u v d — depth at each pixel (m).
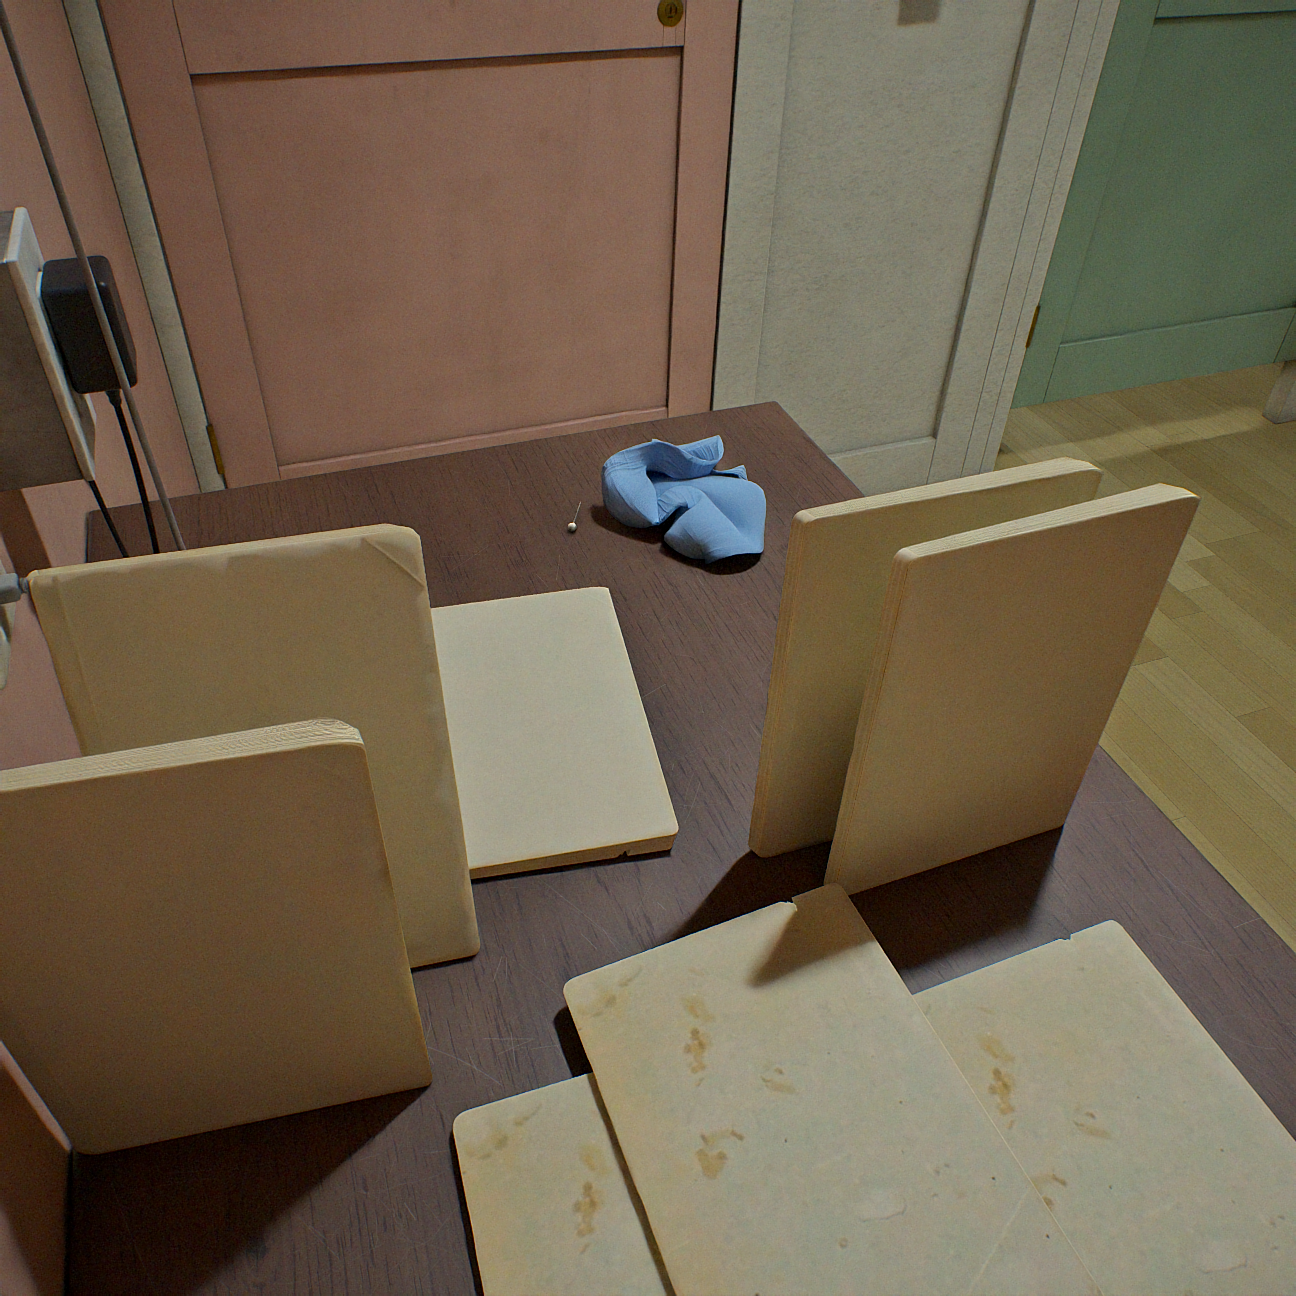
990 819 0.550
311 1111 0.454
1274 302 2.539
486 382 1.957
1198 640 2.123
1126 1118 0.446
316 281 1.742
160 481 0.523
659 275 1.946
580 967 0.510
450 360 1.906
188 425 1.797
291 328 1.774
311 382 1.843
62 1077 0.400
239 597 0.415
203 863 0.346
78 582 0.398
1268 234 2.400
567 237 1.843
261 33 1.498
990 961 0.518
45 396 0.520
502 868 0.544
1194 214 2.291
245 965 0.384
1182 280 2.395
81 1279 0.404
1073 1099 0.453
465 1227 0.421
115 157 1.523
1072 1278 0.389
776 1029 0.464
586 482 0.829
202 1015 0.396
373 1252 0.414
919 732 0.478
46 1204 0.406
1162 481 2.567
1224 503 2.502
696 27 1.694
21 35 0.988
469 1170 0.430
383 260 1.759
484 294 1.854
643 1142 0.431
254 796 0.332
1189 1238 0.412
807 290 2.074
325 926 0.380
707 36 1.709
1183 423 2.785
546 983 0.503
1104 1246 0.412
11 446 0.529
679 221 1.884
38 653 0.570
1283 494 2.538
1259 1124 0.442
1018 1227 0.403
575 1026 0.487
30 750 0.516
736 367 2.105
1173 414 2.820
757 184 1.886
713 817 0.581
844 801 0.501
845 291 2.105
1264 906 1.646
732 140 1.823
